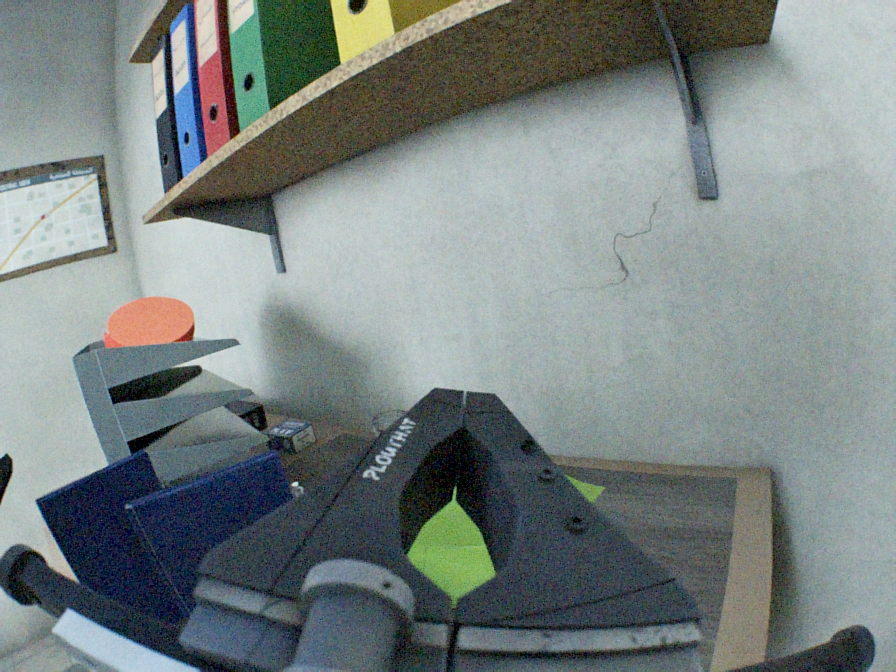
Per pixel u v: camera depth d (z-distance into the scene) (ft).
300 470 2.655
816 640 1.582
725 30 1.095
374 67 1.251
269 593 0.194
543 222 1.999
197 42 1.769
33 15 3.297
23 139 3.700
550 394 2.235
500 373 2.374
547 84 1.700
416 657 0.177
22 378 3.914
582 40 1.234
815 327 1.413
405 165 2.335
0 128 3.375
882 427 1.285
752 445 1.686
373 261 2.665
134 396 2.365
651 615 0.192
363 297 2.799
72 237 4.472
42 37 3.542
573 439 2.228
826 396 1.436
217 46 1.677
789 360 1.512
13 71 3.321
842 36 0.980
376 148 2.411
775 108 1.270
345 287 2.869
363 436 3.042
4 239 3.656
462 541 1.730
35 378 4.068
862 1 0.851
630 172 1.704
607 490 1.867
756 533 1.301
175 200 2.277
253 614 0.182
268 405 3.929
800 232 1.362
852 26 0.932
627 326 1.909
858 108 1.054
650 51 1.341
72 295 4.527
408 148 2.292
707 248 1.611
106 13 4.286
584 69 1.534
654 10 0.995
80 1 3.861
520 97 1.866
